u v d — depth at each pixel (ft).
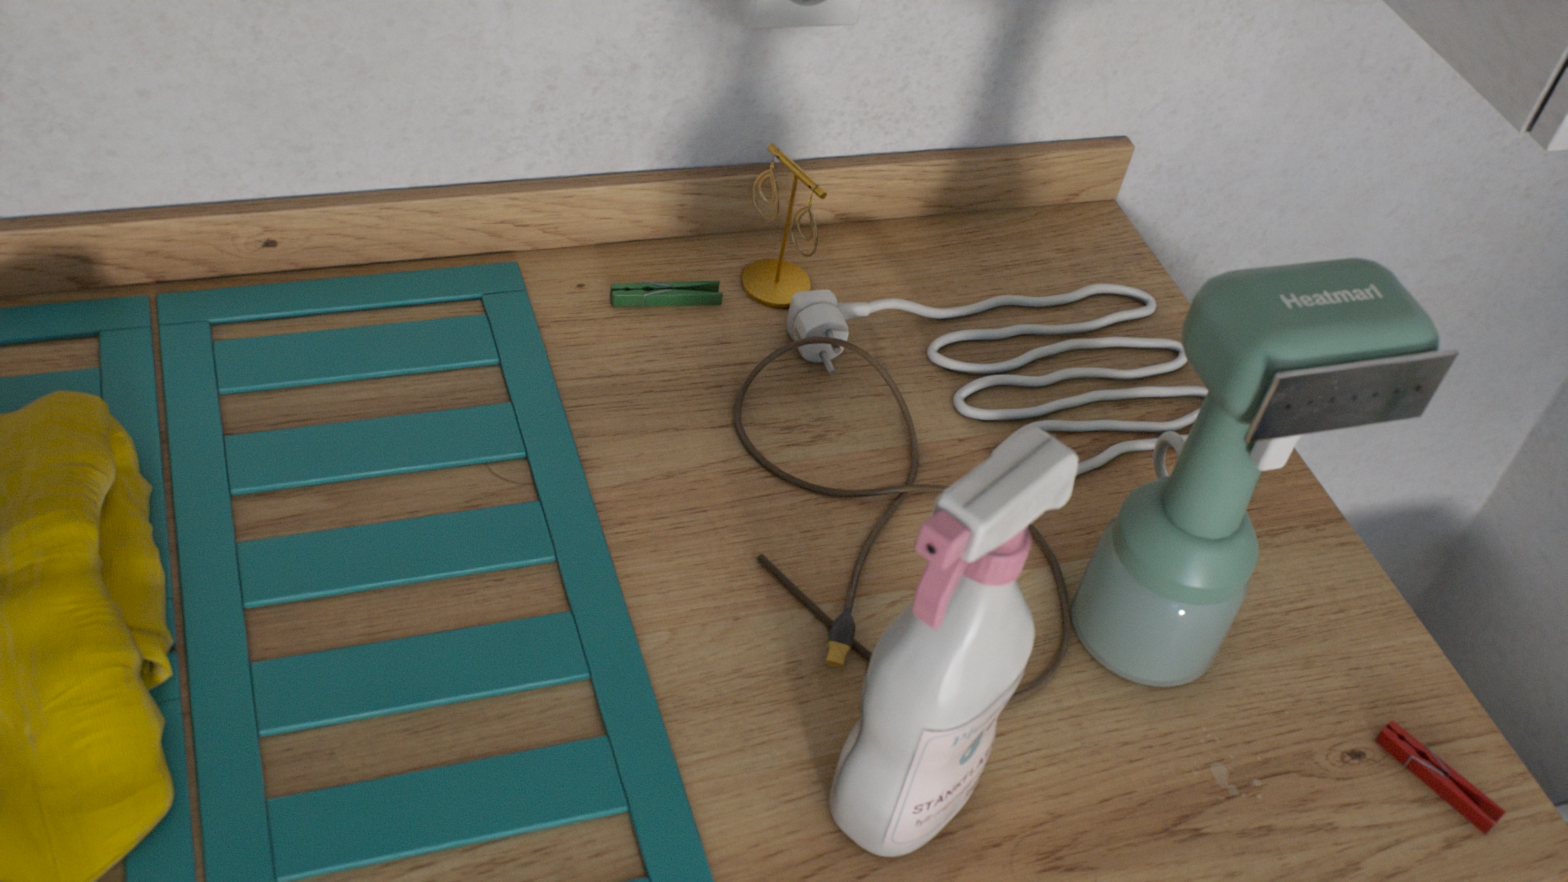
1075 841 2.669
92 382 3.043
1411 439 5.414
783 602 2.939
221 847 2.412
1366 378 2.347
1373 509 5.670
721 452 3.188
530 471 3.074
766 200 3.481
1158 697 2.914
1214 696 2.936
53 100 2.982
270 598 2.752
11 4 2.828
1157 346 3.617
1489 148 4.443
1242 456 2.619
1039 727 2.826
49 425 2.742
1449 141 4.366
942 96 3.673
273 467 2.961
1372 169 4.346
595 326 3.397
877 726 2.395
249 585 2.764
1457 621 6.087
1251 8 3.785
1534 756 5.793
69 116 3.015
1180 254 4.341
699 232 3.660
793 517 3.093
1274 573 3.183
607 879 2.491
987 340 3.561
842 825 2.590
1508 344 5.188
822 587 2.979
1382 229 4.547
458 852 2.484
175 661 2.633
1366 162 4.317
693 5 3.285
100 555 2.647
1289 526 3.285
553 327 3.375
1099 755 2.802
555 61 3.275
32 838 2.334
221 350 3.155
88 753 2.392
